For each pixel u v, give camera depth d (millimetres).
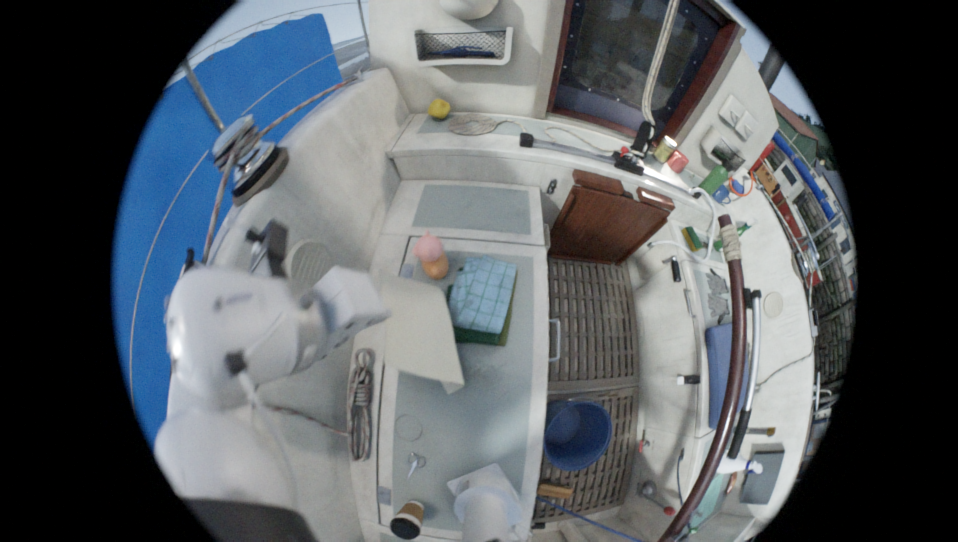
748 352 427
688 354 528
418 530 223
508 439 395
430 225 595
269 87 269
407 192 647
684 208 596
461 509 268
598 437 543
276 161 220
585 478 607
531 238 589
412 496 324
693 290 548
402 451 372
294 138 268
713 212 545
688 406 456
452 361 399
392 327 297
